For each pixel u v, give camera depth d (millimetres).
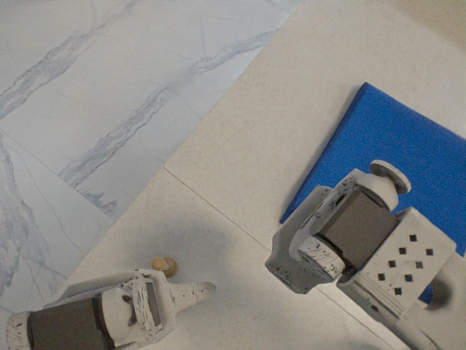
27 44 1540
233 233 542
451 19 598
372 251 246
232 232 542
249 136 563
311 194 331
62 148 1479
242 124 566
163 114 1507
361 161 539
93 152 1479
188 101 1517
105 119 1499
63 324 235
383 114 547
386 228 248
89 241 1428
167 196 548
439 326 245
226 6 1582
